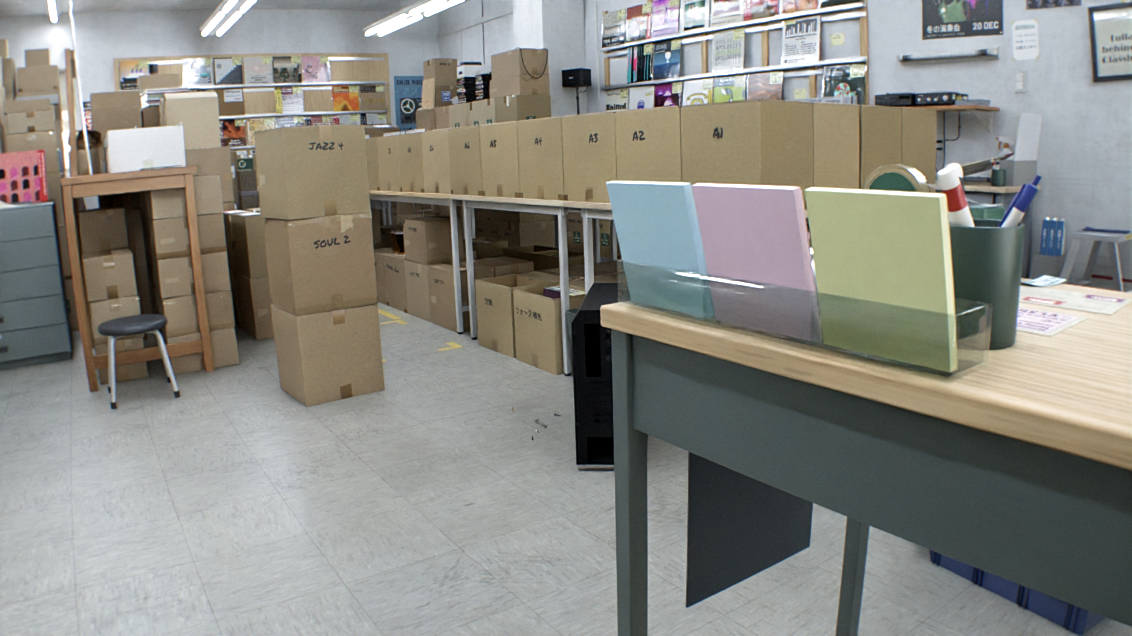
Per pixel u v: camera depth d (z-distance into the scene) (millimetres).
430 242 4397
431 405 2987
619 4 6394
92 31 7027
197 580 1703
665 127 2546
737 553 924
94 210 3557
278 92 8231
